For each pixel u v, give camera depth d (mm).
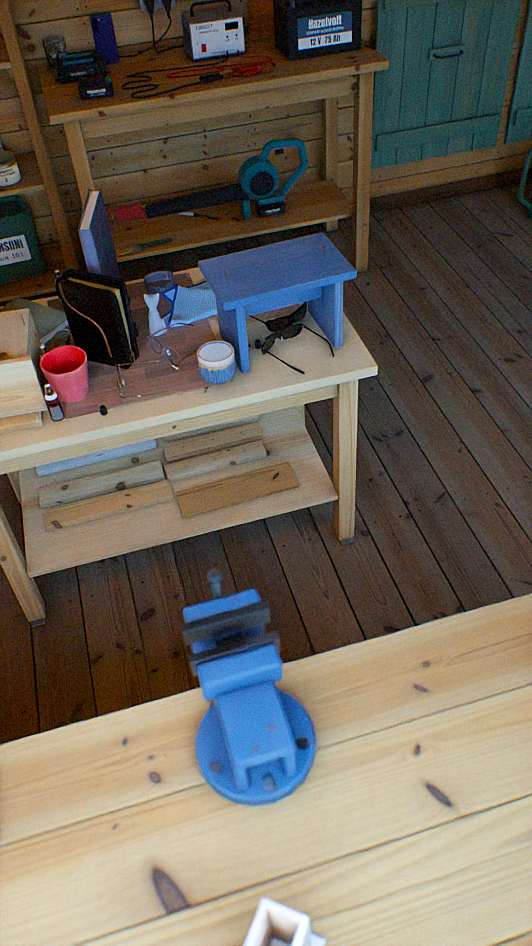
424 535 2346
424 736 983
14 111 3031
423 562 2275
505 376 2844
